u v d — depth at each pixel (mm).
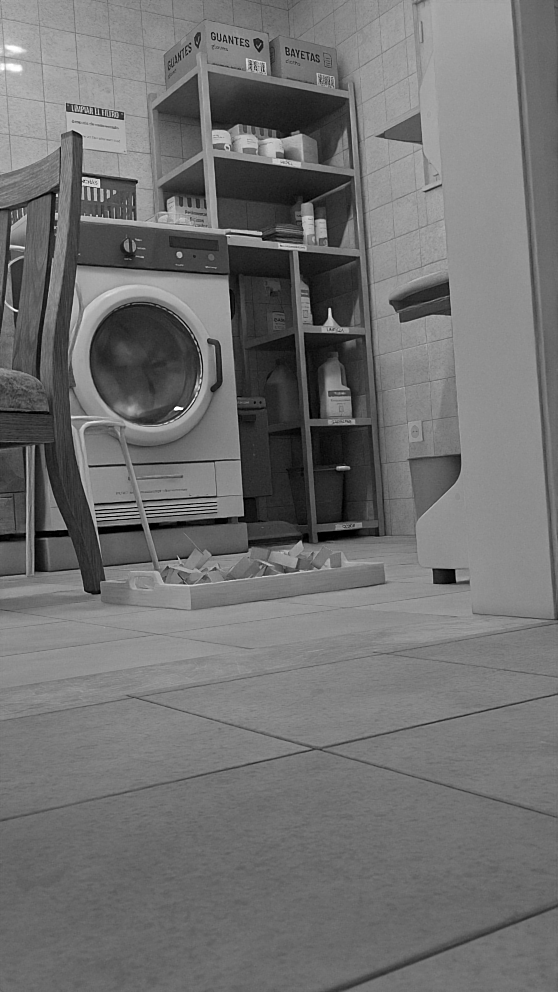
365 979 387
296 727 817
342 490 4455
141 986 391
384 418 4408
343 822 571
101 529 4225
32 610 2012
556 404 1351
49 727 883
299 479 4393
